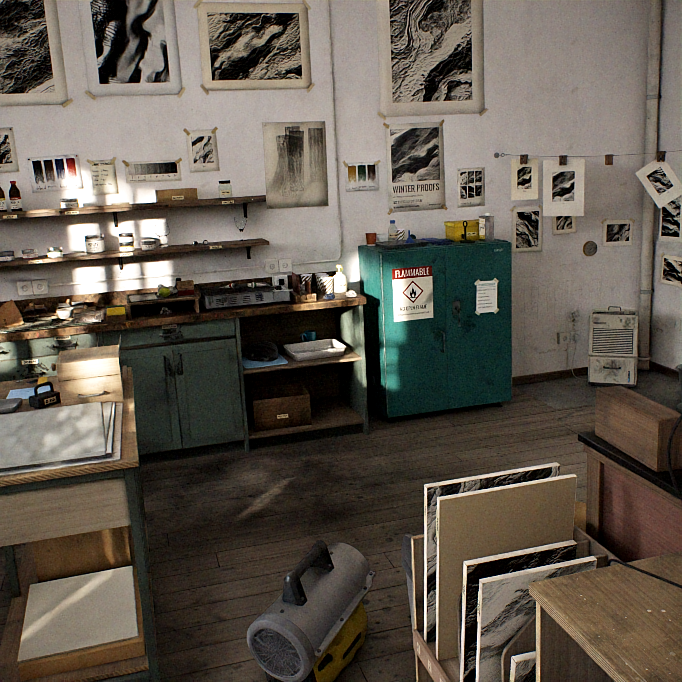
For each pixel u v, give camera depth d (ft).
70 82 15.312
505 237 18.516
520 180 17.881
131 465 7.669
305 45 16.369
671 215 18.681
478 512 6.735
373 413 17.768
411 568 8.226
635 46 18.416
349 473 14.438
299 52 16.362
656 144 18.739
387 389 16.624
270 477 14.453
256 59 16.156
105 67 15.417
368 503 13.143
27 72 15.063
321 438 16.298
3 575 11.415
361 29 16.619
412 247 16.557
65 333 14.199
